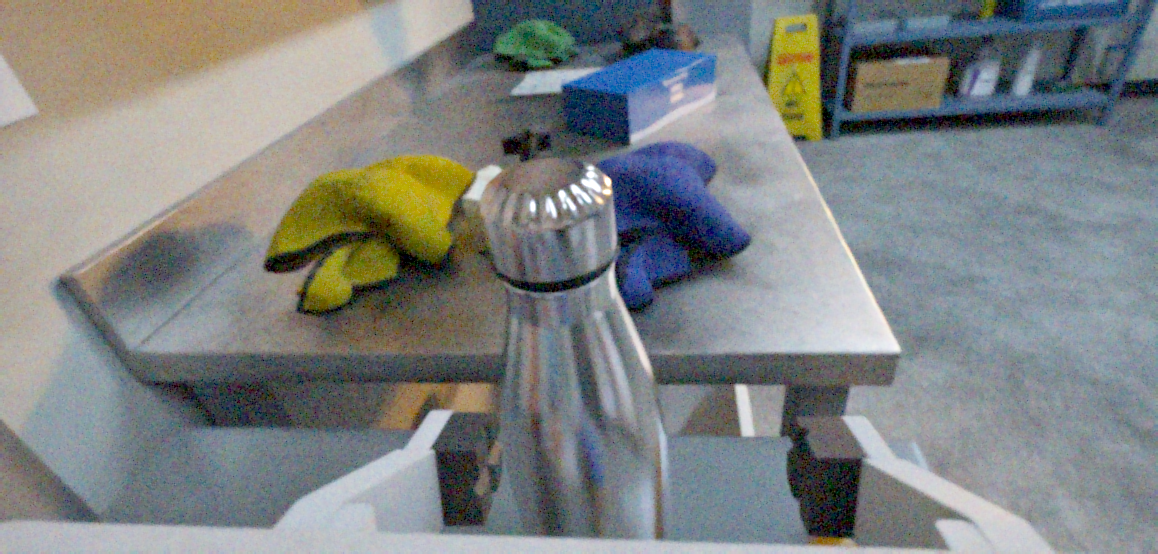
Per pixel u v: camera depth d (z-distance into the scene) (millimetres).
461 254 550
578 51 1275
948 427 1376
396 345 440
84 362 445
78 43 446
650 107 758
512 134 836
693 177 483
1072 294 1744
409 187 531
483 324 452
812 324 413
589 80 786
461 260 540
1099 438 1310
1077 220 2090
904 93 2792
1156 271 1798
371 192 504
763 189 605
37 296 413
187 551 71
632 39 1119
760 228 536
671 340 413
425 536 74
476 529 354
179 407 528
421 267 536
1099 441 1303
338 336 457
